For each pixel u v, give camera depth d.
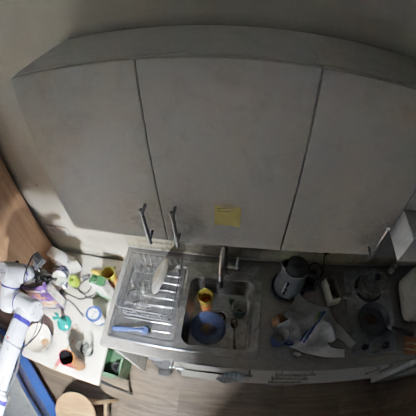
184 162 0.726
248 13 0.694
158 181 0.785
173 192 0.809
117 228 0.974
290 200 0.779
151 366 1.932
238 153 0.686
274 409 1.687
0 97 0.947
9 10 0.658
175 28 0.711
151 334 1.273
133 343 1.231
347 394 1.703
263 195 0.778
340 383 1.778
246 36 0.636
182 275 1.472
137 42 0.624
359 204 0.756
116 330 1.261
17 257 1.365
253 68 0.526
